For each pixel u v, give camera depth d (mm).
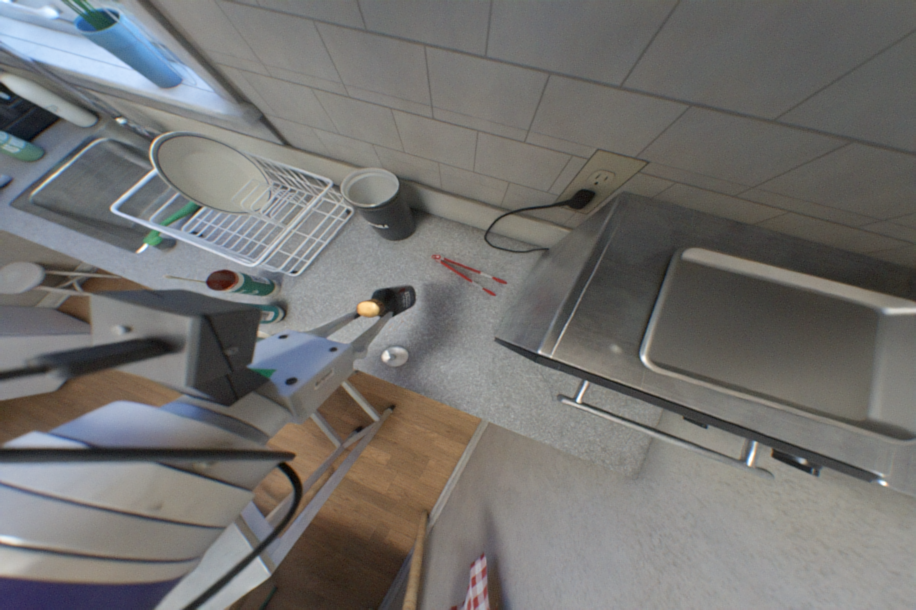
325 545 1117
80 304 1453
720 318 205
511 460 785
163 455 52
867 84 142
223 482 79
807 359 195
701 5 135
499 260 499
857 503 214
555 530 483
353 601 1063
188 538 68
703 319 205
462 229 519
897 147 165
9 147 556
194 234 517
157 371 69
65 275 1420
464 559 711
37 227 547
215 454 60
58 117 631
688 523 309
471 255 503
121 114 492
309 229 529
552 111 223
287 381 118
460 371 445
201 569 424
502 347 454
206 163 392
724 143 199
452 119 271
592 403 425
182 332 65
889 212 207
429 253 507
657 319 190
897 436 168
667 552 311
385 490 1167
